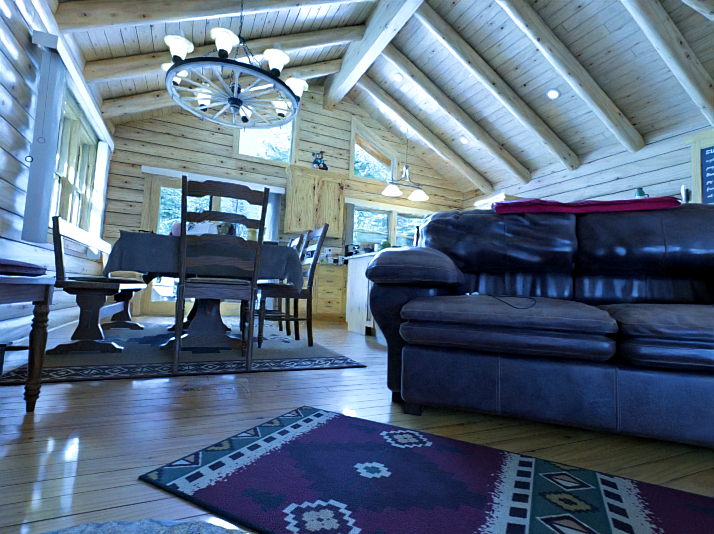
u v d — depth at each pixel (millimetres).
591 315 1222
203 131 5698
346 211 6611
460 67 5121
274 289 2914
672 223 1640
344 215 6591
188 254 2317
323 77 6387
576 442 1247
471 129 5822
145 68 3921
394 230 7020
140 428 1198
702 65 3732
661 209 1738
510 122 5569
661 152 4550
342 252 6519
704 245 1561
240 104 3341
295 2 3793
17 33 2333
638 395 1184
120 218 5167
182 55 2905
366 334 4182
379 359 2637
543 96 4929
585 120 4959
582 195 5416
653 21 3494
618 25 3816
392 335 1600
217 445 1079
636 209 1739
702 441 1124
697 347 1111
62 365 1995
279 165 6140
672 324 1139
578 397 1238
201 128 5695
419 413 1438
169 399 1511
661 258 1606
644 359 1151
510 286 1900
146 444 1081
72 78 2982
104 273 2127
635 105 4471
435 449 1119
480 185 6981
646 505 863
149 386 1687
